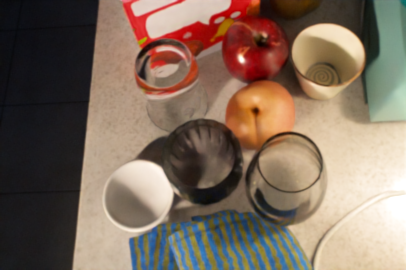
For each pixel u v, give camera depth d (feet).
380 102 1.663
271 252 1.528
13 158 4.757
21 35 5.359
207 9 1.711
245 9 1.808
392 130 1.781
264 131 1.593
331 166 1.745
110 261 1.673
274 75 1.733
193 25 1.760
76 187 4.579
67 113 4.911
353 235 1.640
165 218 1.718
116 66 1.994
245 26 1.694
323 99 1.820
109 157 1.832
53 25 5.378
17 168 4.710
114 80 1.968
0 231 4.467
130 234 1.706
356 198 1.690
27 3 5.536
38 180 4.640
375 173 1.721
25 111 4.961
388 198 1.681
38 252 4.357
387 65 1.658
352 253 1.617
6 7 5.538
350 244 1.629
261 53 1.656
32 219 4.487
